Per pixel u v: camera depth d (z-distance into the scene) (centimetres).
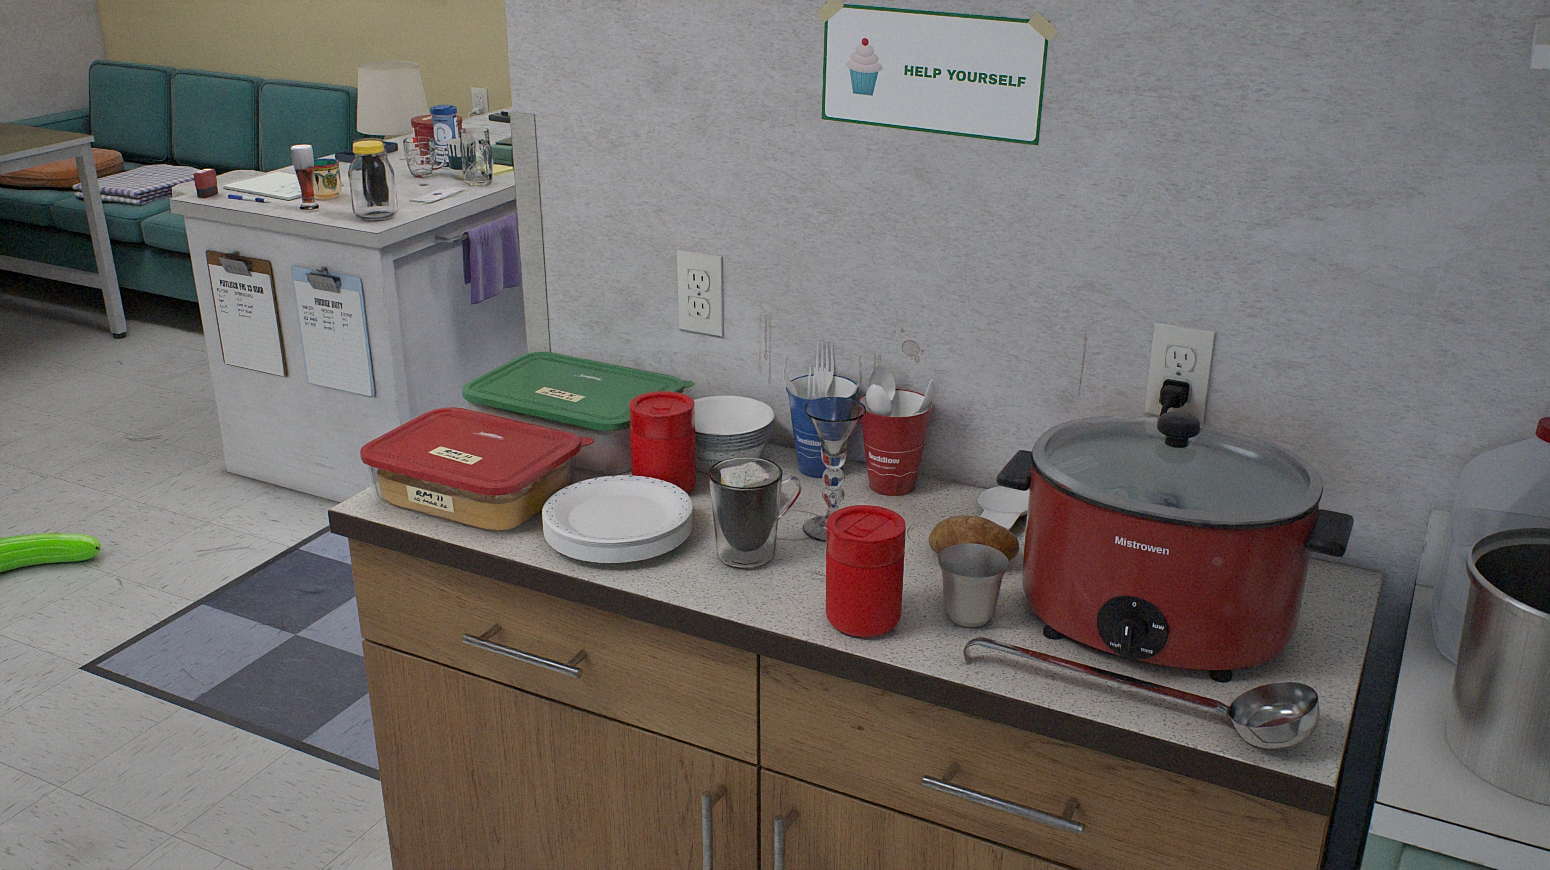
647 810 171.2
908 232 173.6
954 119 165.5
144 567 343.9
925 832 152.0
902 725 148.2
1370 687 167.3
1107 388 168.9
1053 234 165.1
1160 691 134.5
